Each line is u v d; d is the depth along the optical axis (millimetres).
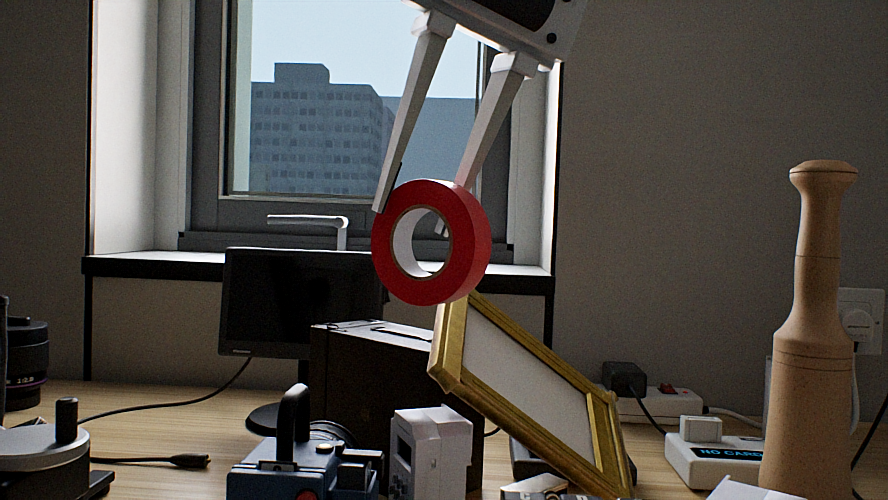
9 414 772
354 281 752
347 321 748
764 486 549
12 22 938
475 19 387
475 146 409
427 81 386
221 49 1143
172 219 1129
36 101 940
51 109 939
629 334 901
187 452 672
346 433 530
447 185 388
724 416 872
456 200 383
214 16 1138
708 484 613
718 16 878
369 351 595
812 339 523
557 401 602
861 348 850
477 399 508
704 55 881
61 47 935
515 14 383
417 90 385
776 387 545
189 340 940
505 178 1118
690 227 891
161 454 664
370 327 657
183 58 1119
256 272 760
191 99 1136
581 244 900
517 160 1091
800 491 524
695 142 886
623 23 886
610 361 860
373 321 692
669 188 890
